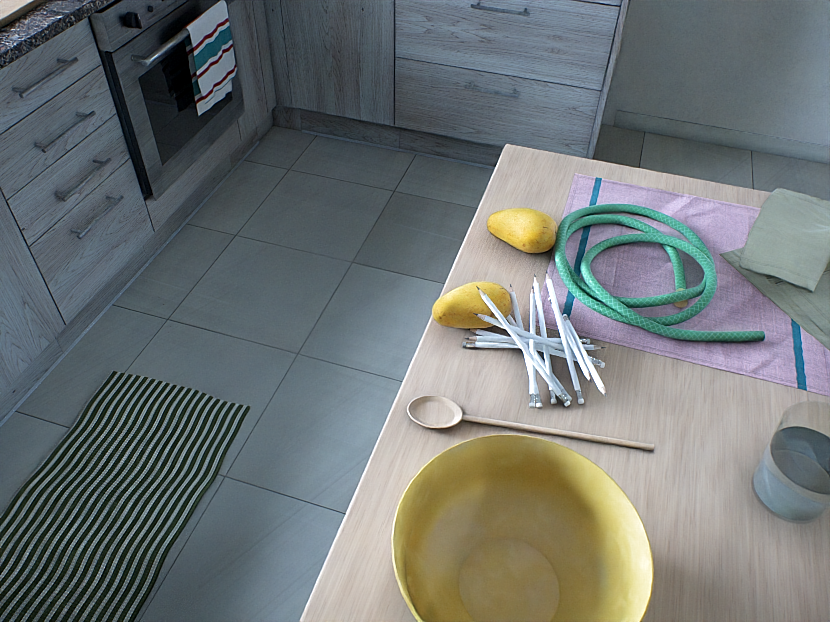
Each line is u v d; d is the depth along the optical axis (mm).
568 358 900
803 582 724
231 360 2105
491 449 733
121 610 1562
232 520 1734
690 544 751
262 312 2252
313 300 2297
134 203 2152
